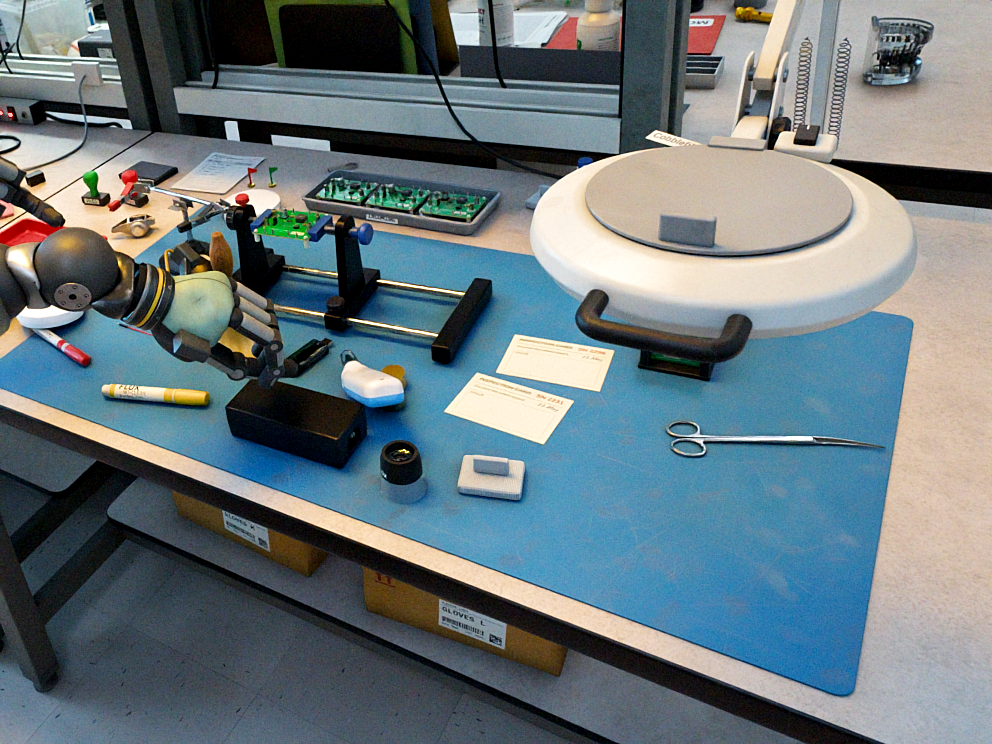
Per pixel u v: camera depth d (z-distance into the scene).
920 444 0.816
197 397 1.027
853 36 1.637
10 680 1.739
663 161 0.596
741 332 0.463
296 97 1.588
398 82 1.572
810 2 1.821
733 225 0.517
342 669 1.639
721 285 0.487
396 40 1.671
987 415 0.832
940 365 0.896
